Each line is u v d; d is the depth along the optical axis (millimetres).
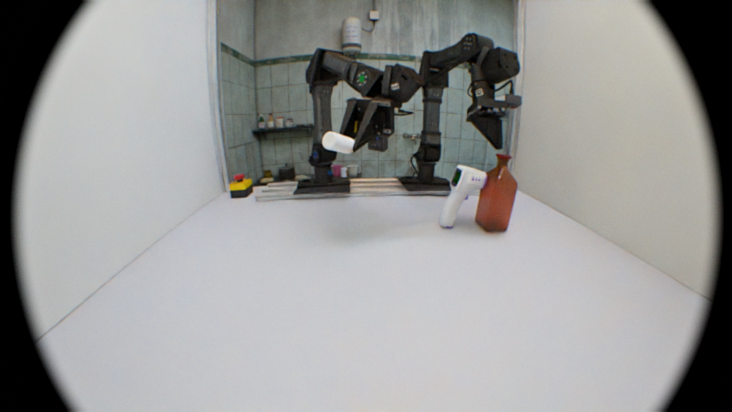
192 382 172
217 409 153
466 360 218
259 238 483
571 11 421
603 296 270
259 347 232
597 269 339
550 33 527
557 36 504
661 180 296
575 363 181
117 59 272
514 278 347
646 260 334
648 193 329
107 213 299
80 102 218
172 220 513
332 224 554
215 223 552
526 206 684
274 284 344
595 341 200
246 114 1966
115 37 252
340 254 433
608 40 348
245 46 1718
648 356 156
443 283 350
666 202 288
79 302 221
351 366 219
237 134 1824
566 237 473
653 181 315
